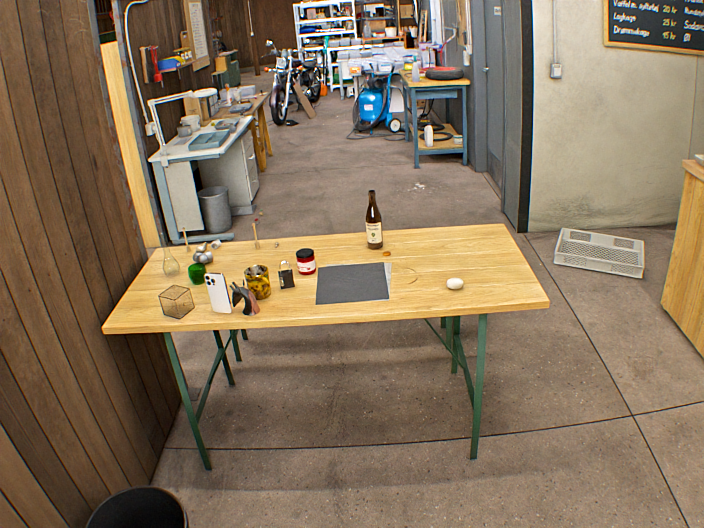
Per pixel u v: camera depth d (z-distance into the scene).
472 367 2.443
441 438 2.065
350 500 1.831
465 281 1.700
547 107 3.231
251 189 4.577
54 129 1.427
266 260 1.961
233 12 13.872
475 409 1.834
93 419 1.562
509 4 3.124
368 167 5.305
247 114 4.692
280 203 4.603
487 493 1.787
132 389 1.877
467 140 5.215
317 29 9.698
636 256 3.225
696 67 2.997
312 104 8.785
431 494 1.818
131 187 3.779
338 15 9.729
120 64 3.323
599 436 1.942
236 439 2.155
